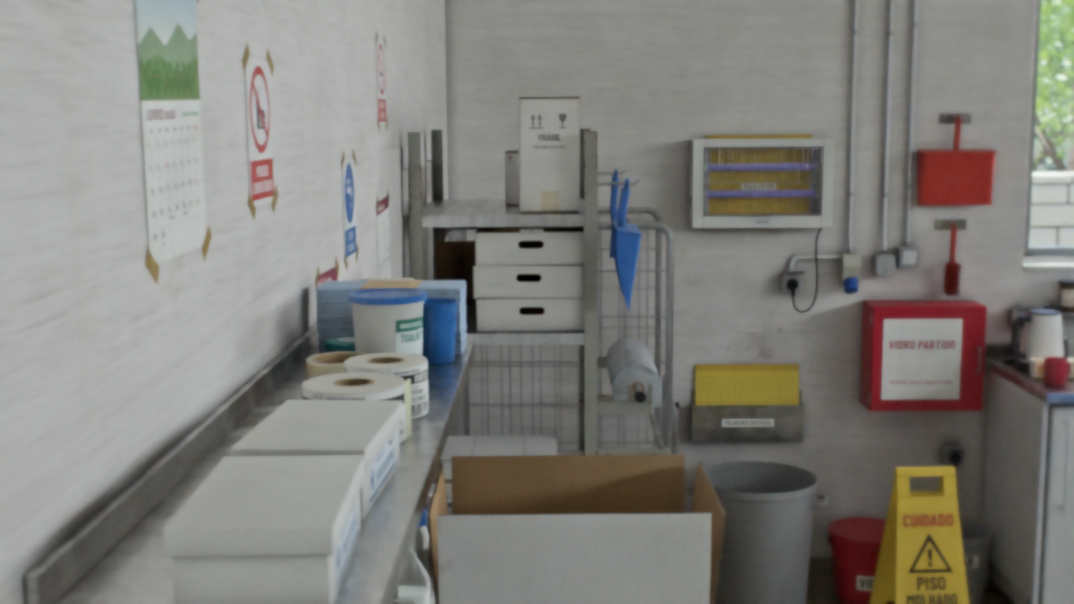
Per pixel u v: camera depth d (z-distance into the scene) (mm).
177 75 1361
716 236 4833
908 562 4381
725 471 4834
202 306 1460
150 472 1240
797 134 4762
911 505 4401
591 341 3397
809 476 4709
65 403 1051
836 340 4885
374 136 2857
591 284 3374
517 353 4910
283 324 1893
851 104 4742
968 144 4769
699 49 4732
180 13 1373
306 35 2079
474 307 3872
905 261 4788
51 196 1024
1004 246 4823
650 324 4886
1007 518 4658
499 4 4718
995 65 4726
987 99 4744
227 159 1574
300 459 1154
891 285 4851
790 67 4737
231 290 1591
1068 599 4415
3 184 935
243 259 1653
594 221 3350
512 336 3401
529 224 3357
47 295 1015
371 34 2818
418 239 3363
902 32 4713
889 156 4780
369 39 2787
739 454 4956
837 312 4869
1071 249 4946
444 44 4686
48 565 986
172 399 1344
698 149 4677
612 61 4743
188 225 1400
